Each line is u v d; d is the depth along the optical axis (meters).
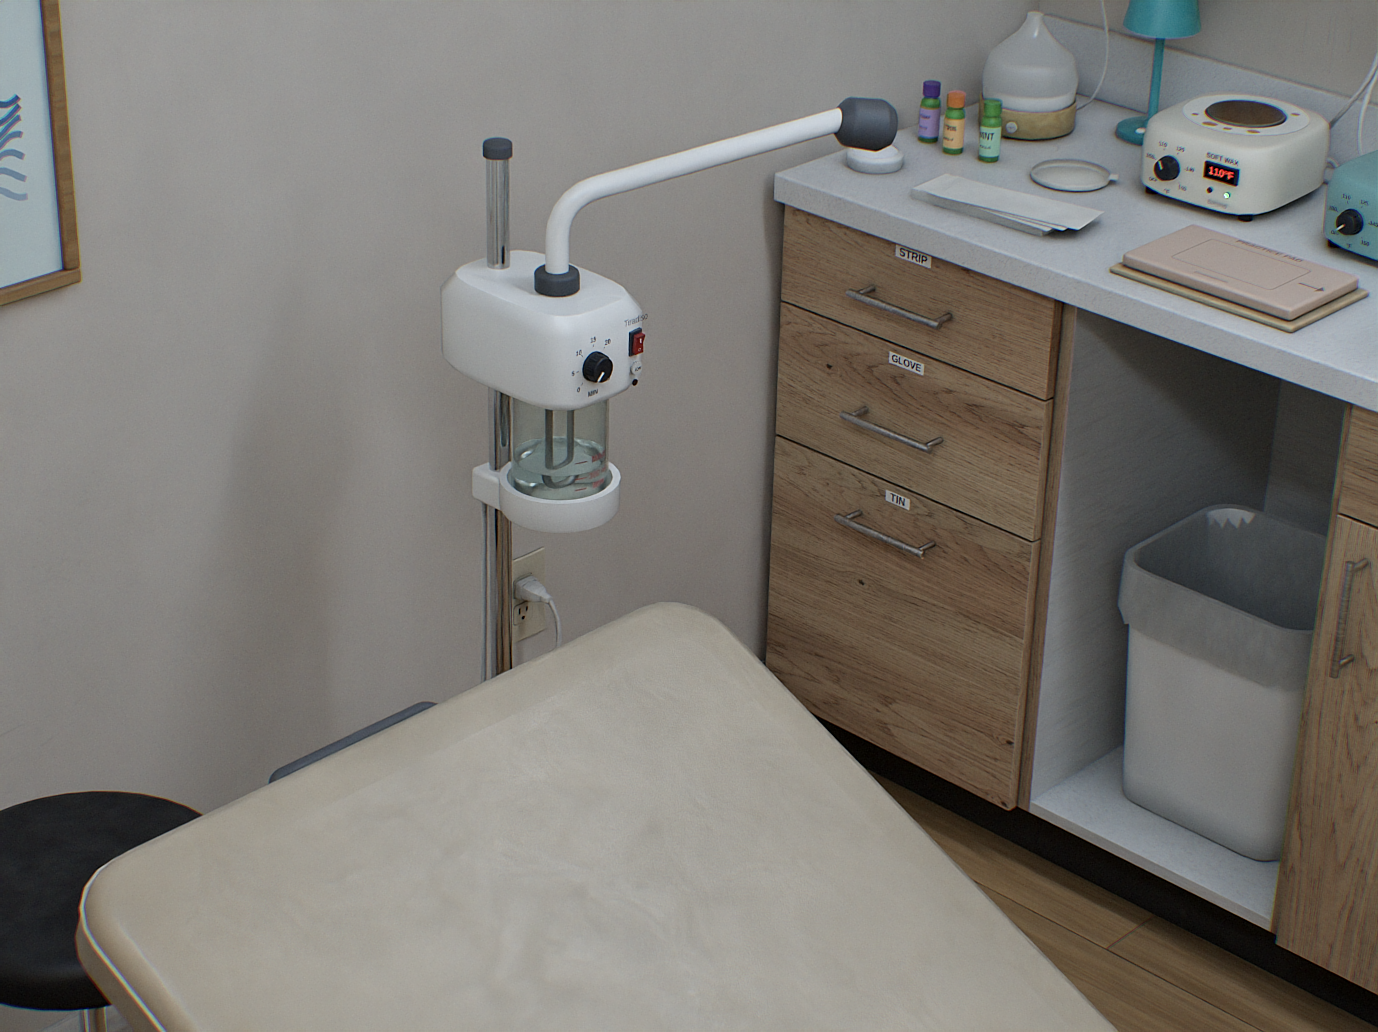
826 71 3.711
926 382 3.626
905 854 2.440
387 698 3.492
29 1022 3.230
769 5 3.582
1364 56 3.665
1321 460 3.878
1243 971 3.629
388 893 2.231
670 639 2.531
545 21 3.298
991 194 3.566
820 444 3.801
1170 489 3.759
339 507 3.318
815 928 2.348
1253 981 3.611
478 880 2.269
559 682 2.451
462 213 3.304
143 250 2.975
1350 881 3.395
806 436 3.815
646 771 2.410
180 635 3.200
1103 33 3.925
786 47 3.634
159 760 3.242
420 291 3.297
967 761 3.795
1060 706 3.738
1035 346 3.477
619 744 2.422
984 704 3.738
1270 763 3.567
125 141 2.910
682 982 2.263
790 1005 2.282
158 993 2.106
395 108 3.170
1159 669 3.637
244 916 2.171
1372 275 3.396
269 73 3.020
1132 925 3.715
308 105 3.075
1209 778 3.645
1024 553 3.600
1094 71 3.957
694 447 3.773
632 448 3.678
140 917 2.141
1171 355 3.643
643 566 3.779
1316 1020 3.540
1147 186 3.631
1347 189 3.411
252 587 3.258
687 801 2.401
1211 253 3.378
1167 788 3.705
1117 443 3.618
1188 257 3.364
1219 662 3.542
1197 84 3.842
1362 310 3.296
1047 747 3.750
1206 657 3.554
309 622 3.346
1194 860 3.646
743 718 2.492
